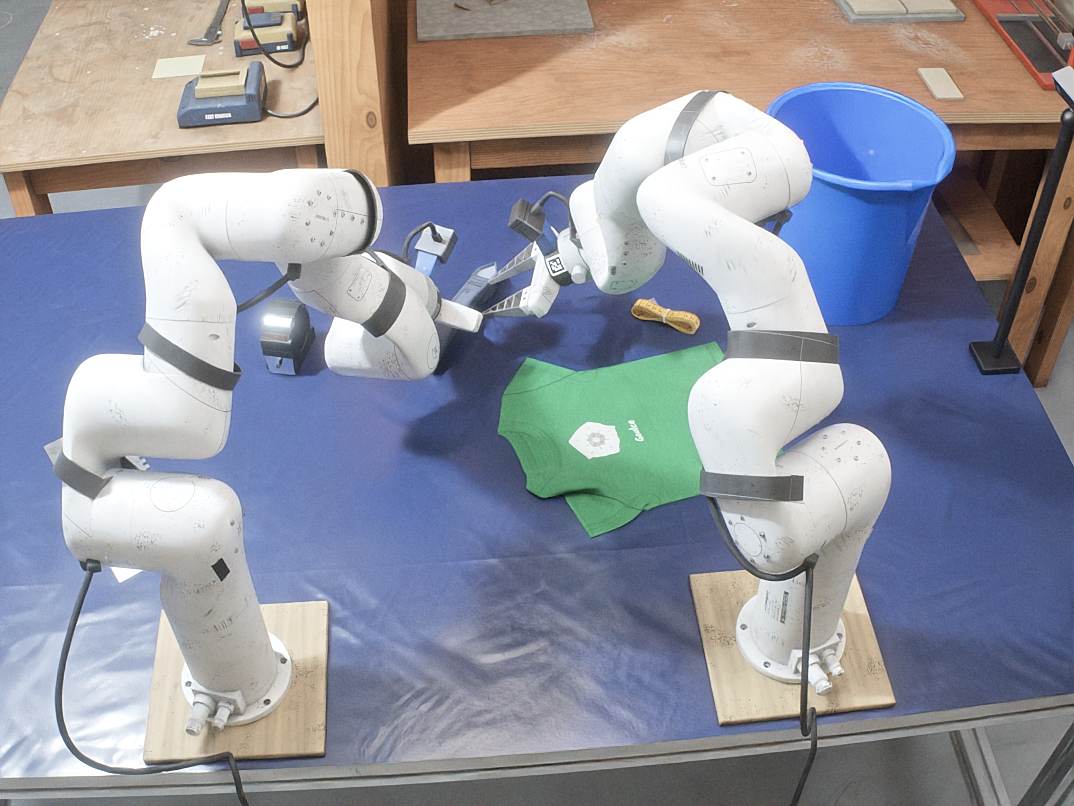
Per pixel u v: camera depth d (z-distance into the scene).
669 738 1.247
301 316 1.635
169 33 2.270
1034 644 1.317
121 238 1.886
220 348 1.069
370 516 1.469
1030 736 2.040
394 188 1.967
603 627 1.350
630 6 2.309
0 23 4.099
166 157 2.043
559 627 1.351
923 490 1.488
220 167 2.069
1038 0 2.334
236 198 1.081
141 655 1.323
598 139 2.076
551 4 2.291
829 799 1.970
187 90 2.031
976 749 1.796
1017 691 1.274
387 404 1.608
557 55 2.164
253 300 1.129
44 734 1.246
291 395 1.622
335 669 1.312
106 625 1.352
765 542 1.066
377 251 1.469
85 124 2.032
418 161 2.745
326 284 1.282
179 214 1.083
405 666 1.315
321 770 1.232
